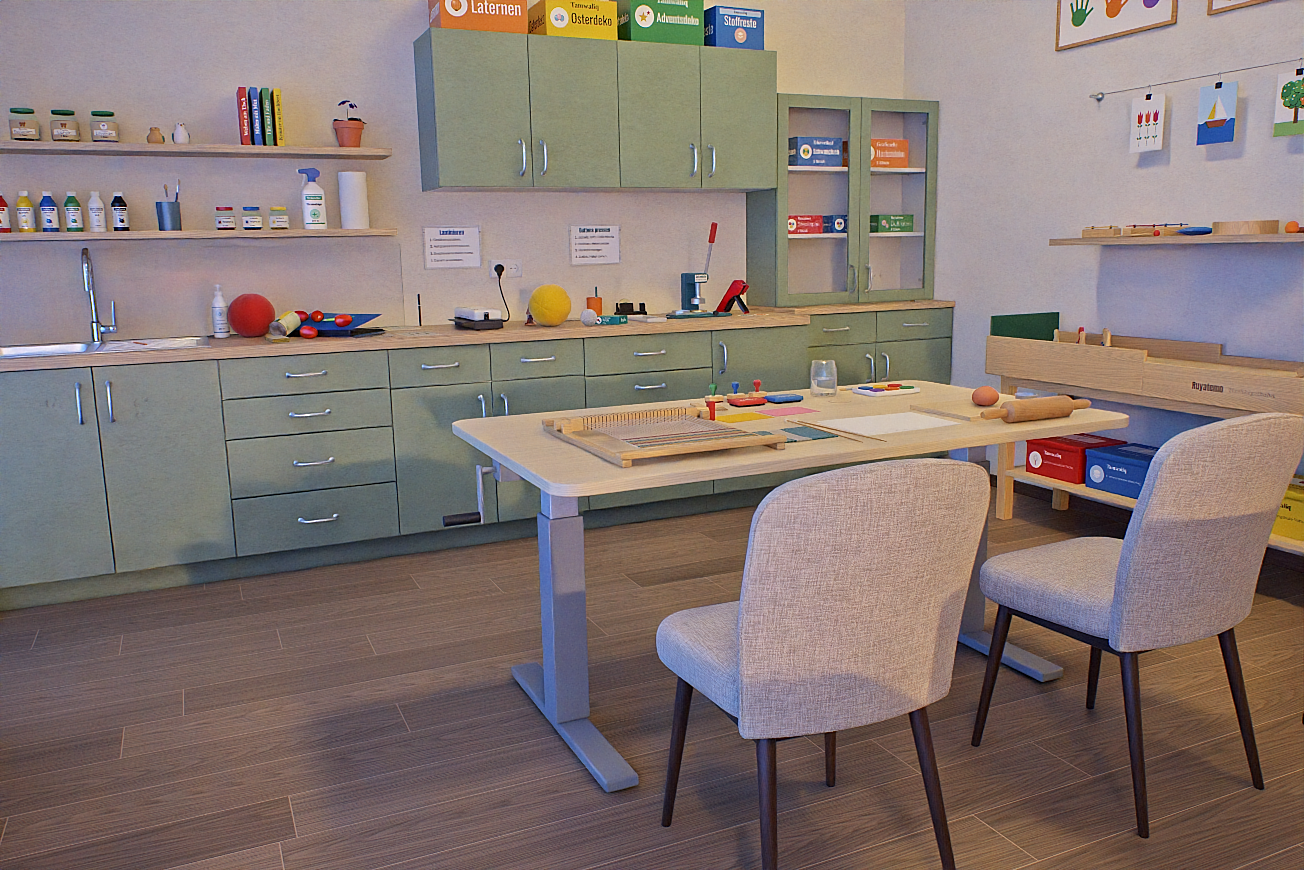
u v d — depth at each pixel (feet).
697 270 16.553
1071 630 7.199
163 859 6.748
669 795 6.926
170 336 13.484
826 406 9.542
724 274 16.769
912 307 16.586
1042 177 15.029
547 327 13.937
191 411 11.917
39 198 12.640
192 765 7.991
